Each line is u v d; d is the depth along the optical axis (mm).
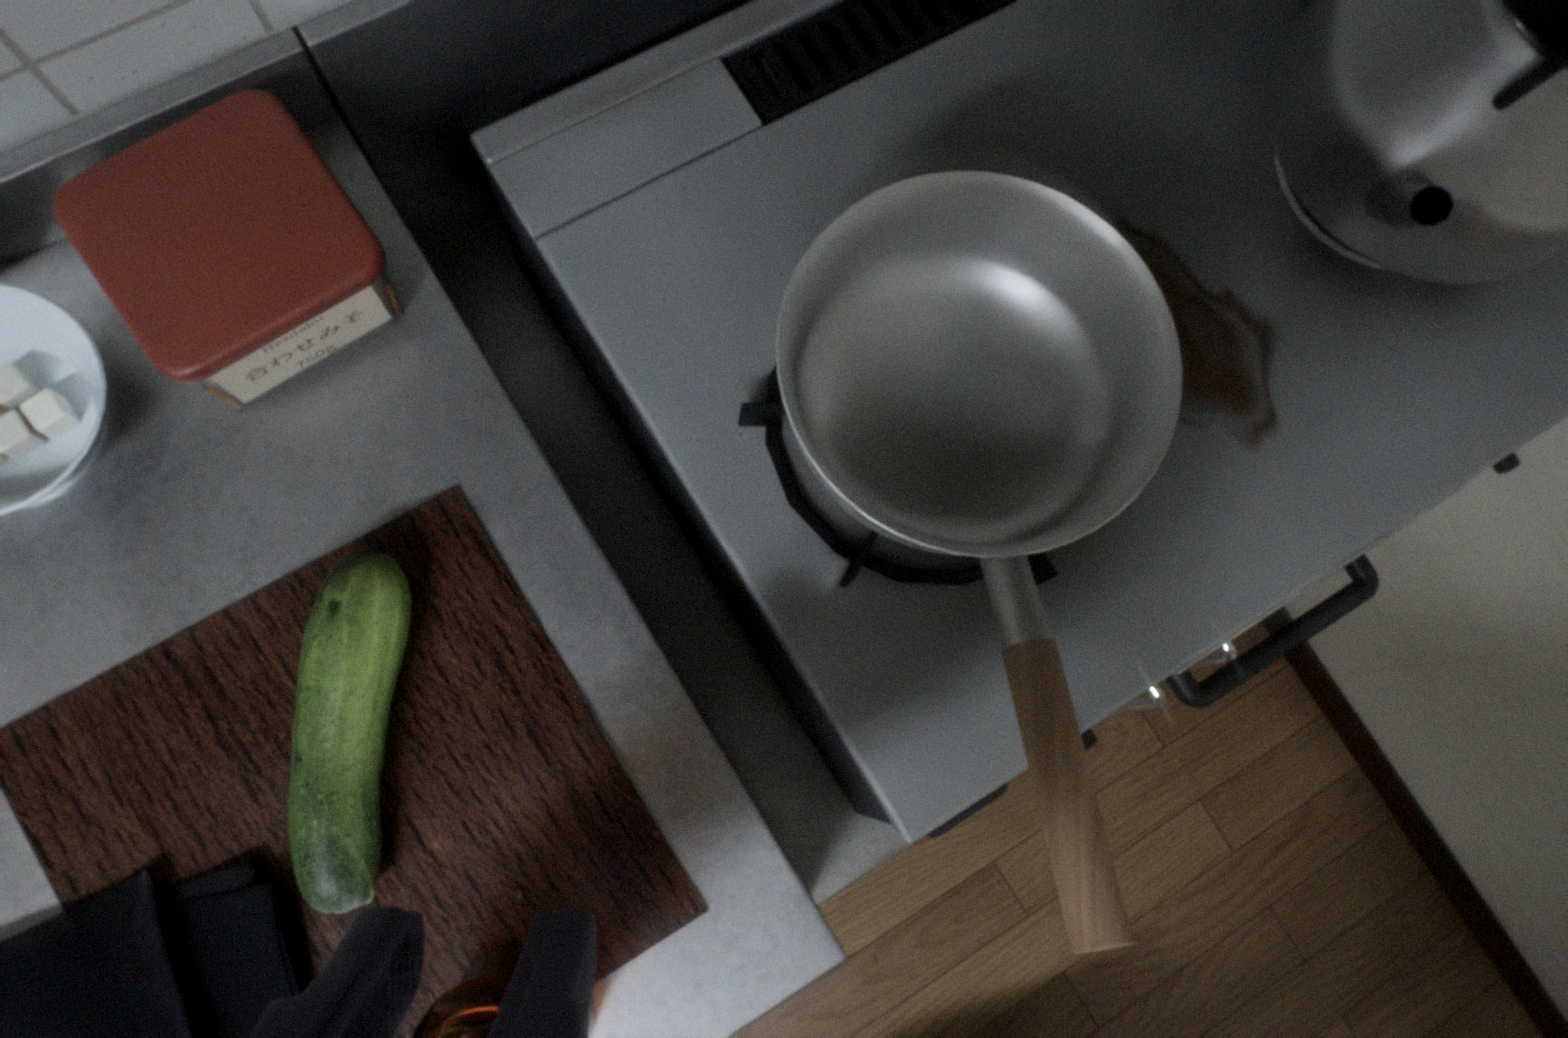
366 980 189
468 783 562
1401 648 1242
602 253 622
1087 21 682
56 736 548
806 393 568
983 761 587
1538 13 649
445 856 554
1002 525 567
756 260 630
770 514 602
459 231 807
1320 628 743
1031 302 593
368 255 535
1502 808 1234
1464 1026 1385
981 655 598
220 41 560
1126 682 602
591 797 566
